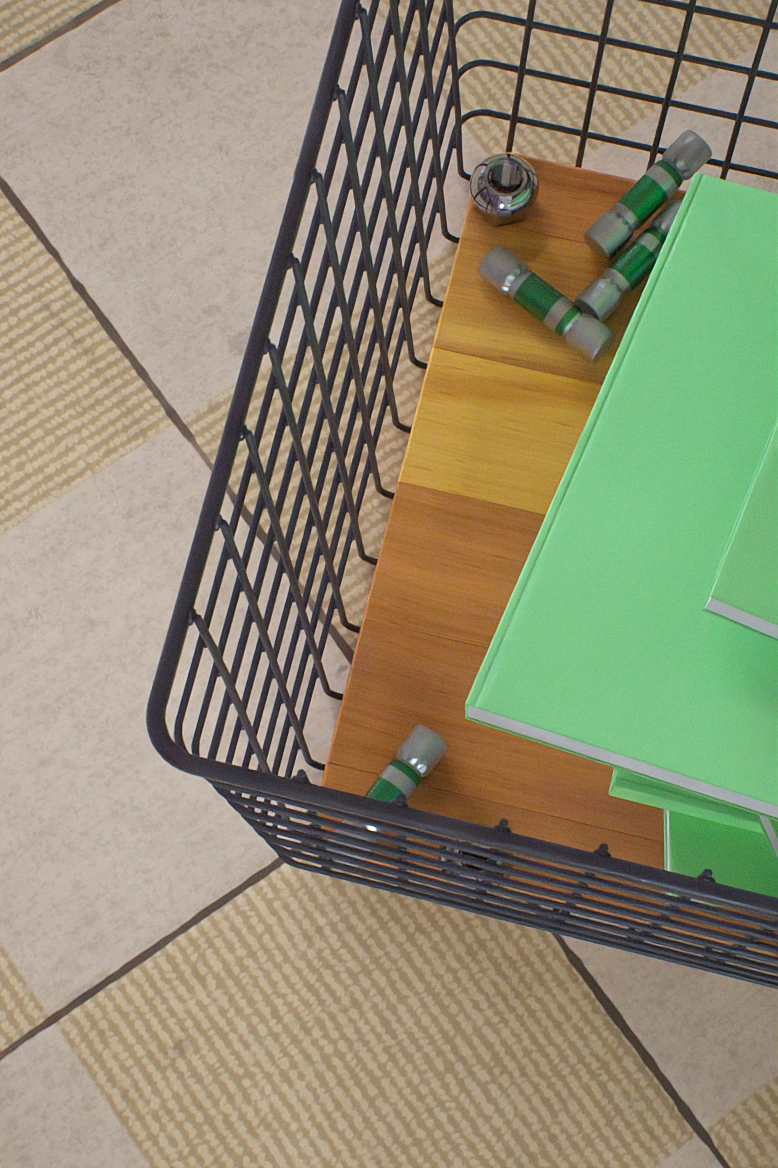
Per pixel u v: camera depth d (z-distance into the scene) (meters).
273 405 0.933
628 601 0.820
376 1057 0.863
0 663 0.902
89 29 0.977
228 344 0.940
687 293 0.885
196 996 0.868
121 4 0.980
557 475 0.908
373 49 0.976
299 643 0.906
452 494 0.905
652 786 0.832
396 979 0.871
